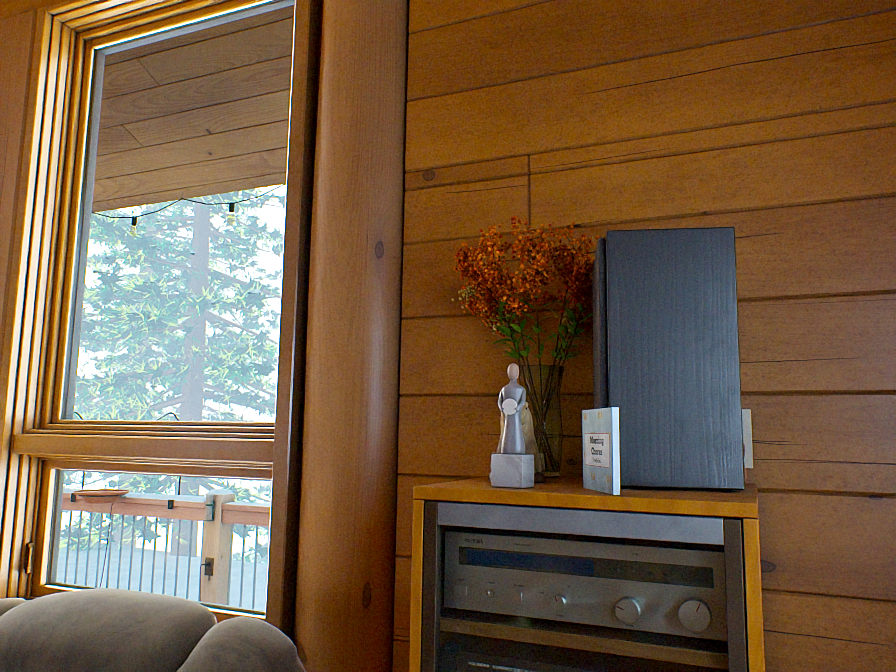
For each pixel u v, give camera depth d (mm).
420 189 1766
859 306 1347
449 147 1745
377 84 1804
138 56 2787
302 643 1677
